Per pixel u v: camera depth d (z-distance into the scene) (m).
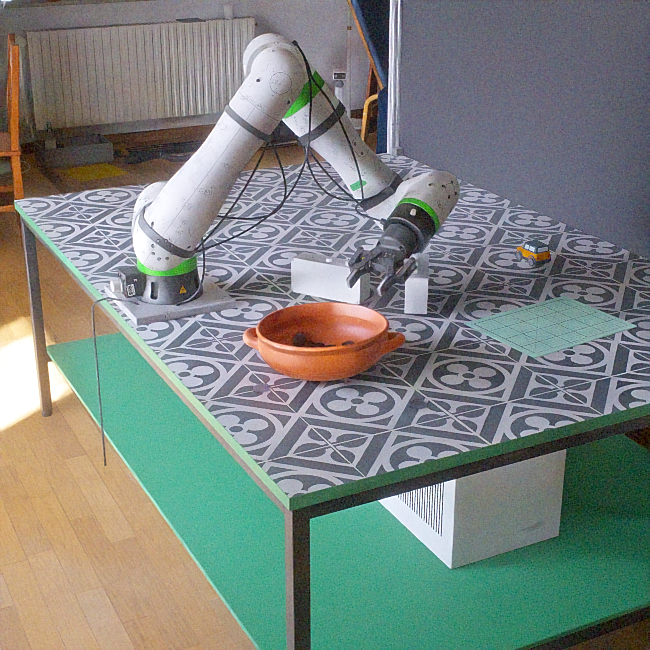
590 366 2.271
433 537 2.487
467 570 2.440
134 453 2.920
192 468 2.848
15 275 4.834
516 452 2.017
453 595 2.358
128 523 3.035
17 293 4.634
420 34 3.640
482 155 3.448
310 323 2.345
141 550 2.917
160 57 6.855
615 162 2.920
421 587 2.384
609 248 2.954
